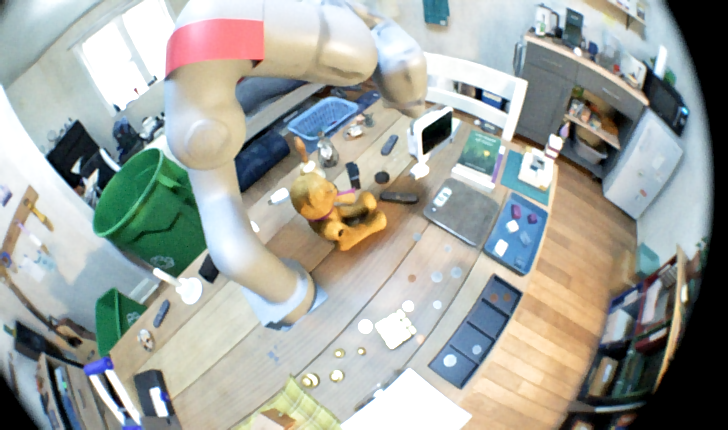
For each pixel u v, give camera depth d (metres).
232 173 0.365
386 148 0.731
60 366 0.436
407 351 0.380
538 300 0.854
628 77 0.475
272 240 0.618
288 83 1.912
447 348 0.359
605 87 0.666
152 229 0.921
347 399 0.337
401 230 0.558
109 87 2.632
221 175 0.347
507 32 1.329
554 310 0.776
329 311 0.469
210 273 0.551
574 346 0.584
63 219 0.741
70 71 1.815
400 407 0.214
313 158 0.790
